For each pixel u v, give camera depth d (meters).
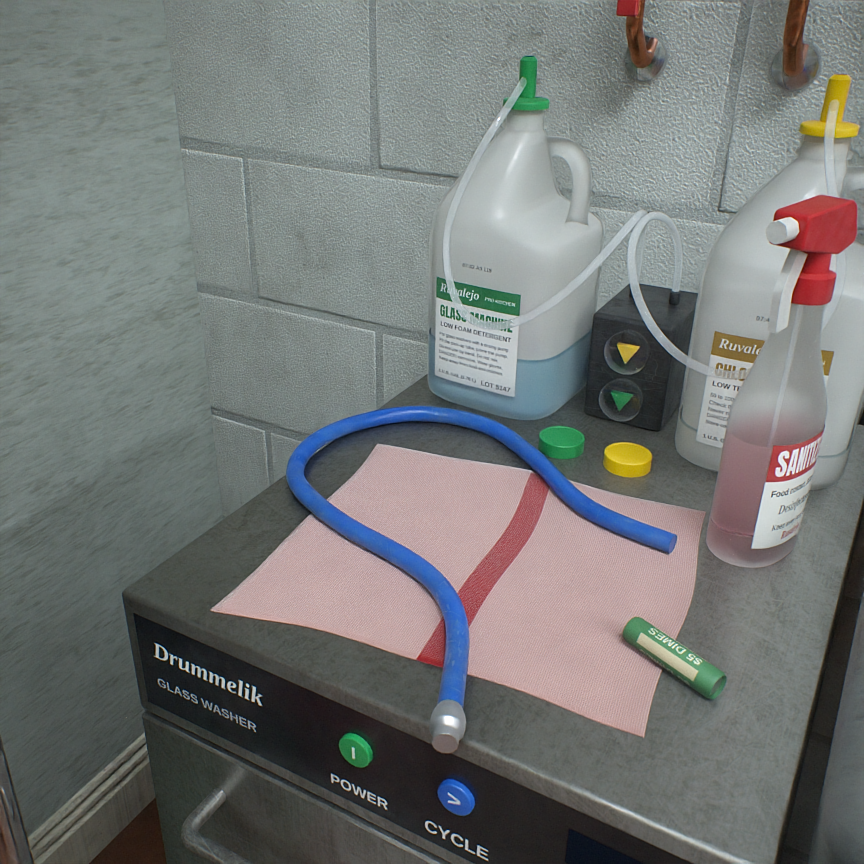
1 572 1.131
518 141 0.819
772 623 0.625
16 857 0.637
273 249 1.217
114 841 1.426
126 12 1.098
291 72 1.093
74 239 1.107
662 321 0.835
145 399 1.277
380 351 1.199
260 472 1.412
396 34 1.006
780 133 0.857
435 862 0.587
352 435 0.859
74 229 1.104
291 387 1.304
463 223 0.830
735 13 0.837
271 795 0.650
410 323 1.155
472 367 0.879
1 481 1.098
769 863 0.461
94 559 1.265
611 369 0.868
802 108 0.840
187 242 1.277
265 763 0.641
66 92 1.051
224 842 0.710
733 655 0.595
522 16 0.931
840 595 0.655
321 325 1.229
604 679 0.571
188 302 1.307
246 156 1.179
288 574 0.662
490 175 0.822
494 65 0.966
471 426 0.866
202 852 0.638
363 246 1.143
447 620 0.600
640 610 0.632
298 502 0.752
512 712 0.547
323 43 1.057
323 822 0.631
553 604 0.637
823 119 0.709
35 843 1.289
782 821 0.483
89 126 1.089
